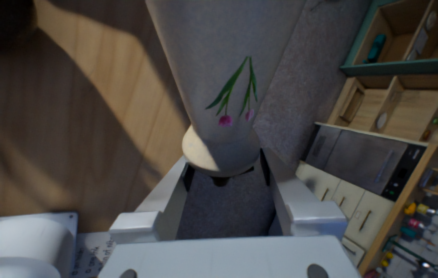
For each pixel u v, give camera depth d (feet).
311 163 6.196
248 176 5.625
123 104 0.890
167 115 1.012
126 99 0.889
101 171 0.941
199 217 5.157
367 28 5.748
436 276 4.712
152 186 1.110
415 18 5.430
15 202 0.811
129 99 0.895
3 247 0.680
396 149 4.474
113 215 1.049
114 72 0.831
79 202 0.938
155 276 0.205
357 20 5.736
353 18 5.614
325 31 5.211
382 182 4.574
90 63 0.781
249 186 5.805
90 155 0.893
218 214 5.510
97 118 0.857
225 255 0.216
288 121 5.707
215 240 0.234
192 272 0.204
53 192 0.869
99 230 1.038
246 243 0.226
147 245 0.241
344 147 5.431
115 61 0.820
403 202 4.134
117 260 0.228
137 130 0.960
